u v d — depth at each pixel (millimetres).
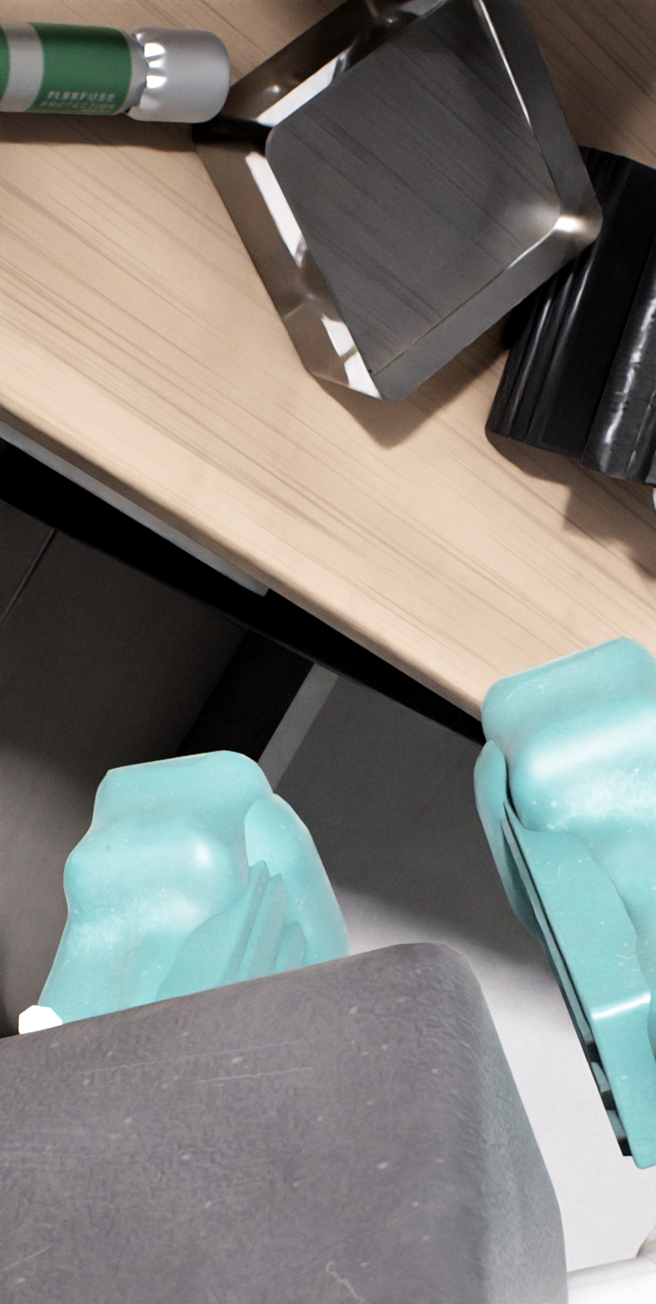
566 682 182
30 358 323
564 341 366
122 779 191
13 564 1275
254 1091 105
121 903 185
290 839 190
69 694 1335
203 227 331
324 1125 102
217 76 307
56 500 1195
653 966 162
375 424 366
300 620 1042
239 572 1048
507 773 184
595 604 414
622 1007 160
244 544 360
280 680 1363
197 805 186
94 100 299
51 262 318
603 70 365
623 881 171
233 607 1075
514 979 1190
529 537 398
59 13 303
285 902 190
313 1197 98
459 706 434
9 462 1235
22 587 1287
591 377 372
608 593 415
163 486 346
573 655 185
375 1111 102
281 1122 103
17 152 308
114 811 189
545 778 177
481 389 377
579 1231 1113
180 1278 97
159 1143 104
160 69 301
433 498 380
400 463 373
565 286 364
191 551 1027
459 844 1244
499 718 184
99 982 183
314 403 357
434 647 394
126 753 1378
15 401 325
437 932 1234
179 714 1391
